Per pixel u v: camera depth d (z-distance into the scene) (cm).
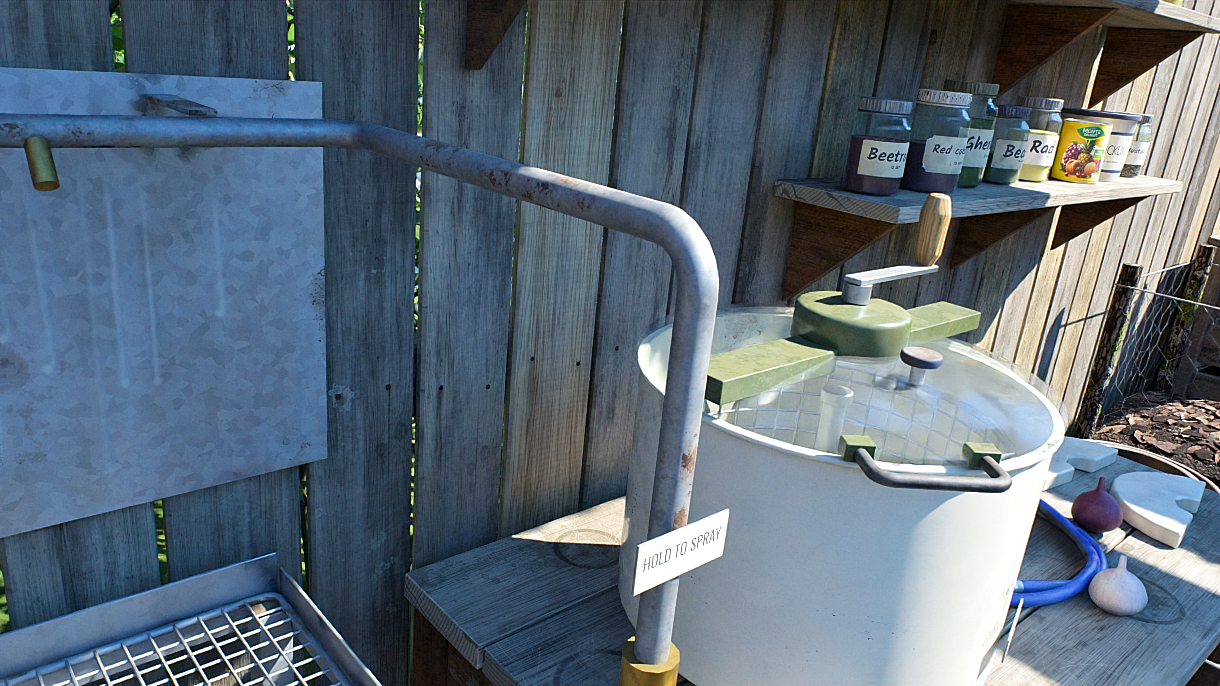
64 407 69.0
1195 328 257.2
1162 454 206.7
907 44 132.2
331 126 65.5
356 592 94.7
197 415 76.3
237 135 61.1
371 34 77.1
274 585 81.2
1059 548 111.4
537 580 94.4
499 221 92.5
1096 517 113.5
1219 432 210.0
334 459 87.8
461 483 100.1
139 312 70.6
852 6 120.7
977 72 148.2
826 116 124.4
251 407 79.4
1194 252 267.5
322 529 89.4
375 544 94.5
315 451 85.2
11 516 68.9
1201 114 232.2
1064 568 106.9
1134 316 248.0
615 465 117.0
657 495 46.3
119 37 195.7
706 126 108.8
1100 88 177.4
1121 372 255.2
